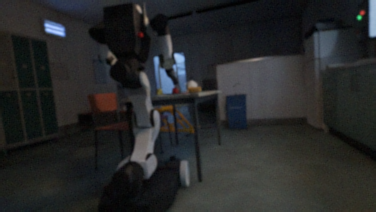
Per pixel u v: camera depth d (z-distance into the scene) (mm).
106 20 1201
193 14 5233
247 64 3765
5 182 1976
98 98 2141
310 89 3159
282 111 3658
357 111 1868
